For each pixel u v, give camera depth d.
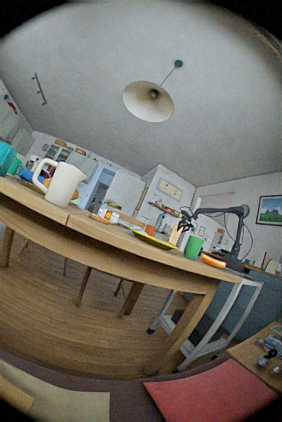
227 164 2.135
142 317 1.111
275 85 0.420
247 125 1.150
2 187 0.209
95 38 0.573
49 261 1.349
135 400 0.105
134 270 0.385
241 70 0.535
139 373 0.452
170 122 1.842
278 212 1.329
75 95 1.699
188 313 0.507
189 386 0.129
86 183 4.175
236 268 0.749
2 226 1.317
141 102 0.811
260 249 1.466
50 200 0.300
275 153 1.197
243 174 2.109
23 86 1.297
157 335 0.887
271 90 0.507
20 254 1.086
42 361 0.294
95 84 1.403
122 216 1.390
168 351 0.458
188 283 0.447
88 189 4.233
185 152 2.456
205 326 0.696
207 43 0.428
